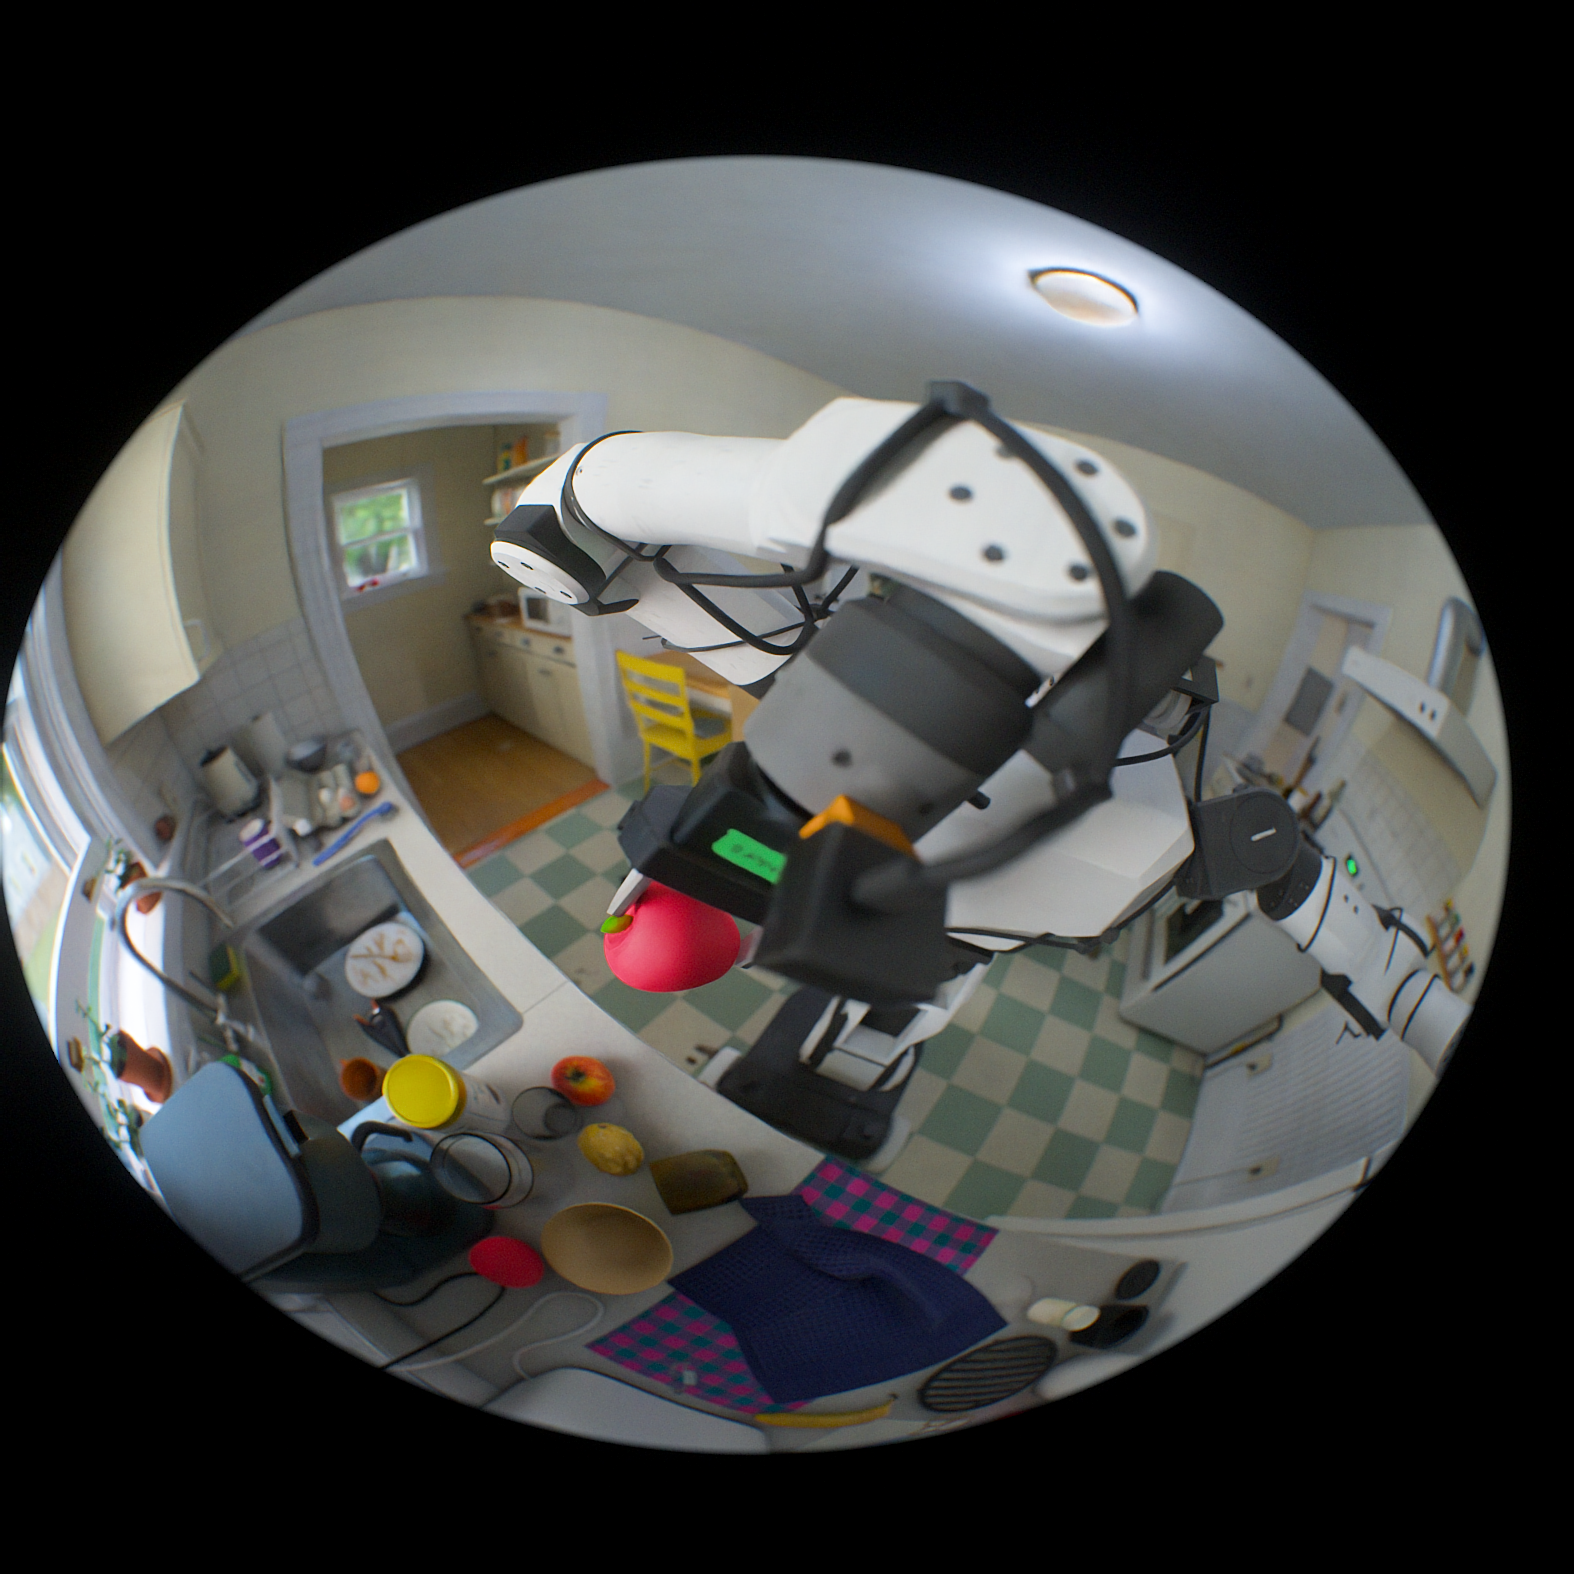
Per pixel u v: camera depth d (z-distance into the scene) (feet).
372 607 6.459
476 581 8.066
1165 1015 3.615
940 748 0.414
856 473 0.288
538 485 0.590
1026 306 1.327
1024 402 4.509
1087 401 3.395
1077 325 1.306
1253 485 2.842
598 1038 1.622
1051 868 0.981
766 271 1.599
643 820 0.608
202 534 1.171
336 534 4.876
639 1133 1.290
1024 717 0.405
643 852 0.608
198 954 1.214
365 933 2.397
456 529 6.895
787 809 0.531
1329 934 0.534
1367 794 2.071
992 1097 3.572
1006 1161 2.893
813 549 0.372
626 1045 1.610
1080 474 0.221
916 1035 1.982
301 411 1.103
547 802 7.377
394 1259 0.433
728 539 0.528
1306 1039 1.709
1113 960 4.941
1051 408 4.336
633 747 7.708
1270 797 0.729
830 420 0.297
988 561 0.290
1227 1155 1.573
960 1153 3.066
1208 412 1.644
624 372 3.361
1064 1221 1.465
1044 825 0.216
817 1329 0.539
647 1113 1.366
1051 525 0.253
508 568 0.768
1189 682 0.640
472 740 9.075
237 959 1.432
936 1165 2.985
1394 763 1.507
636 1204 1.029
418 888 2.170
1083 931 1.070
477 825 6.784
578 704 7.248
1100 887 0.931
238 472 1.060
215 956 1.297
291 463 1.491
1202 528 4.743
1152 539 0.218
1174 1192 1.785
